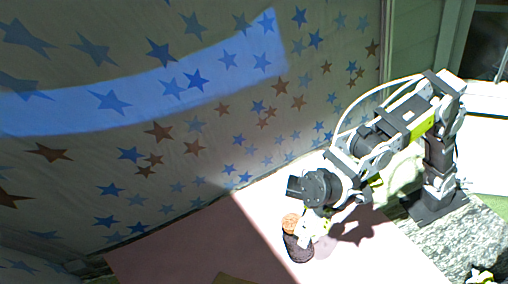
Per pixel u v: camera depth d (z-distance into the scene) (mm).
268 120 986
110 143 789
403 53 1254
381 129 658
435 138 797
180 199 984
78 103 728
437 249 1021
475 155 1899
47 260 882
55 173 789
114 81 727
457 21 1319
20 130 729
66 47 683
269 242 997
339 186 603
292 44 875
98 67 708
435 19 1239
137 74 735
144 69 735
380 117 637
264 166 1099
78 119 743
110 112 754
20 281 767
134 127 790
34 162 766
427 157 893
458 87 668
